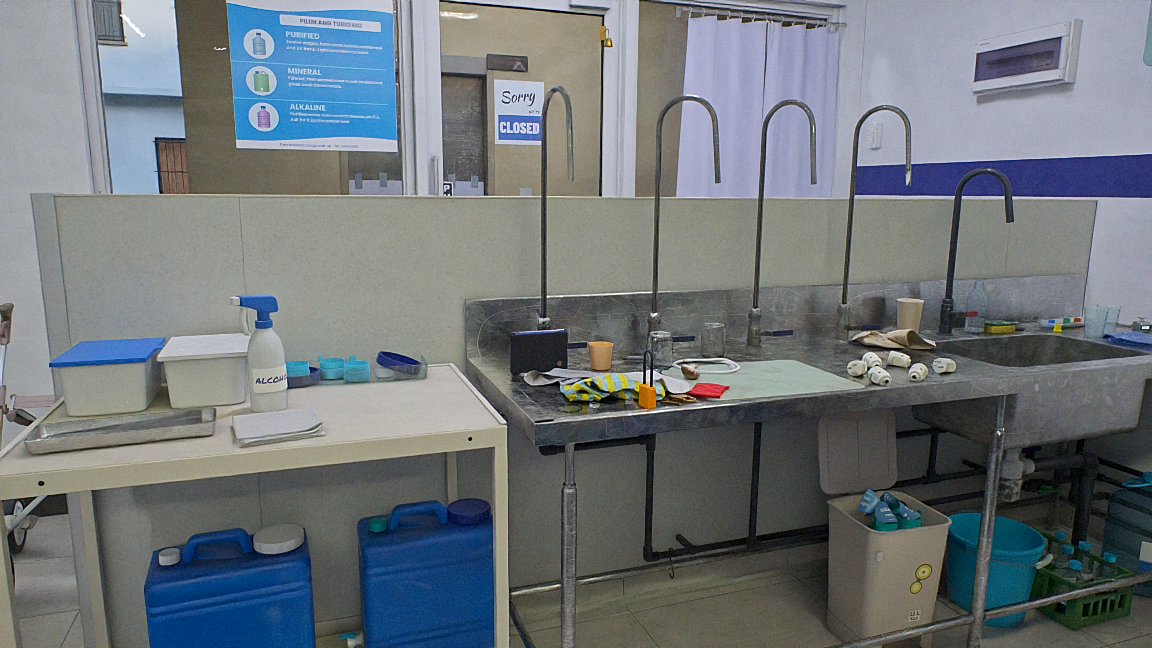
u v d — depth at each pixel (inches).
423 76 122.48
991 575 86.07
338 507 78.28
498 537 60.43
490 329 79.40
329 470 77.31
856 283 95.16
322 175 192.62
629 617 88.91
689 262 87.31
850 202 88.60
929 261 99.40
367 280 75.34
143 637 73.93
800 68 142.82
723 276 89.17
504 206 78.78
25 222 107.60
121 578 72.32
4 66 103.70
